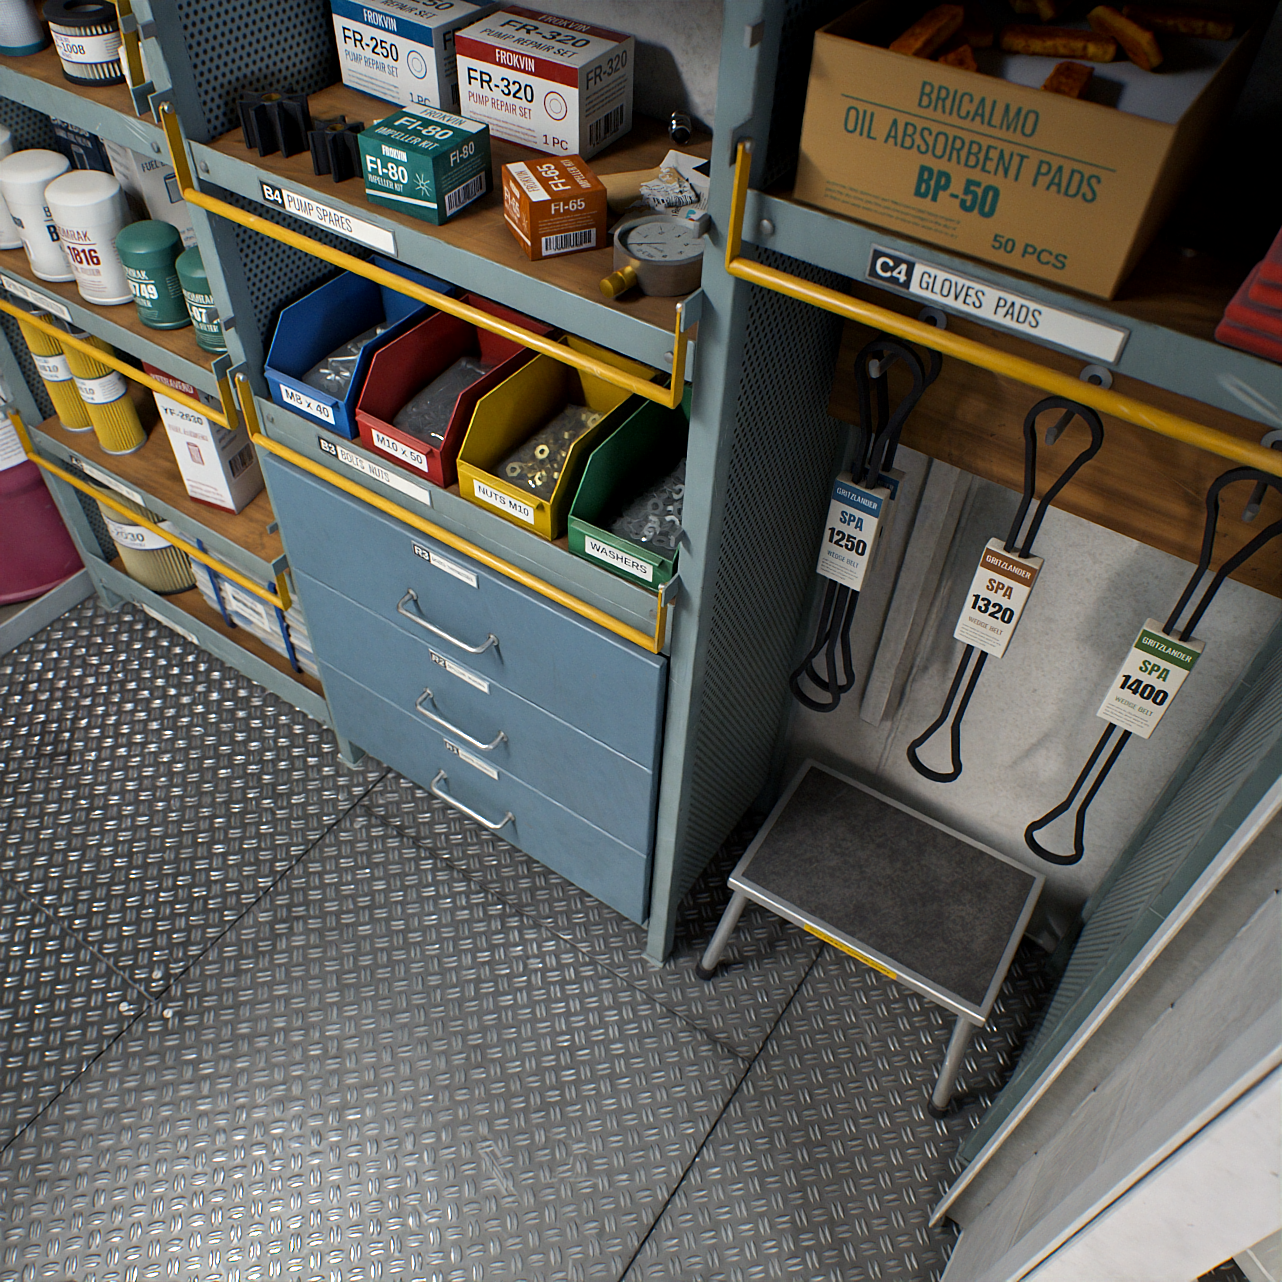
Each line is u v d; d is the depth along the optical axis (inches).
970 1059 73.21
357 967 76.27
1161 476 45.49
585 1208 66.50
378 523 60.72
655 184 49.74
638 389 42.57
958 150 32.36
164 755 87.59
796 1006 75.30
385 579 64.18
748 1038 73.73
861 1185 67.80
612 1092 71.12
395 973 76.06
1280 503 43.35
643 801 62.87
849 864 68.61
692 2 50.54
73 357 75.35
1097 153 30.33
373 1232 65.30
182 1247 64.49
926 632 66.18
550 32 50.60
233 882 80.32
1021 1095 60.40
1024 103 30.57
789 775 83.45
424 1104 70.28
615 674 56.44
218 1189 66.62
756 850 69.20
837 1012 75.10
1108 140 29.98
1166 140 29.20
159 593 92.47
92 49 54.22
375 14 52.08
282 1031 73.14
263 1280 63.48
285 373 61.43
